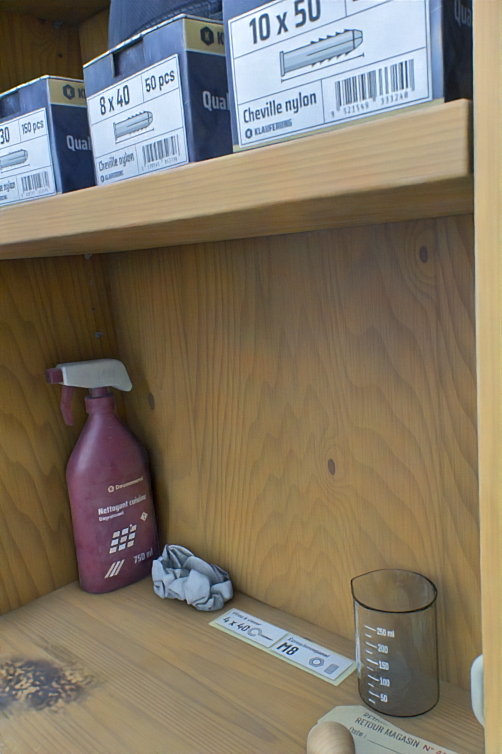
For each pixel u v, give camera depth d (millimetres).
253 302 650
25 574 764
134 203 264
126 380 777
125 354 822
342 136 190
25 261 735
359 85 197
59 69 748
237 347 678
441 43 180
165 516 829
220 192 229
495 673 187
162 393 784
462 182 186
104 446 755
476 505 522
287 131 216
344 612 644
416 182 178
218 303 685
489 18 155
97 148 311
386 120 180
